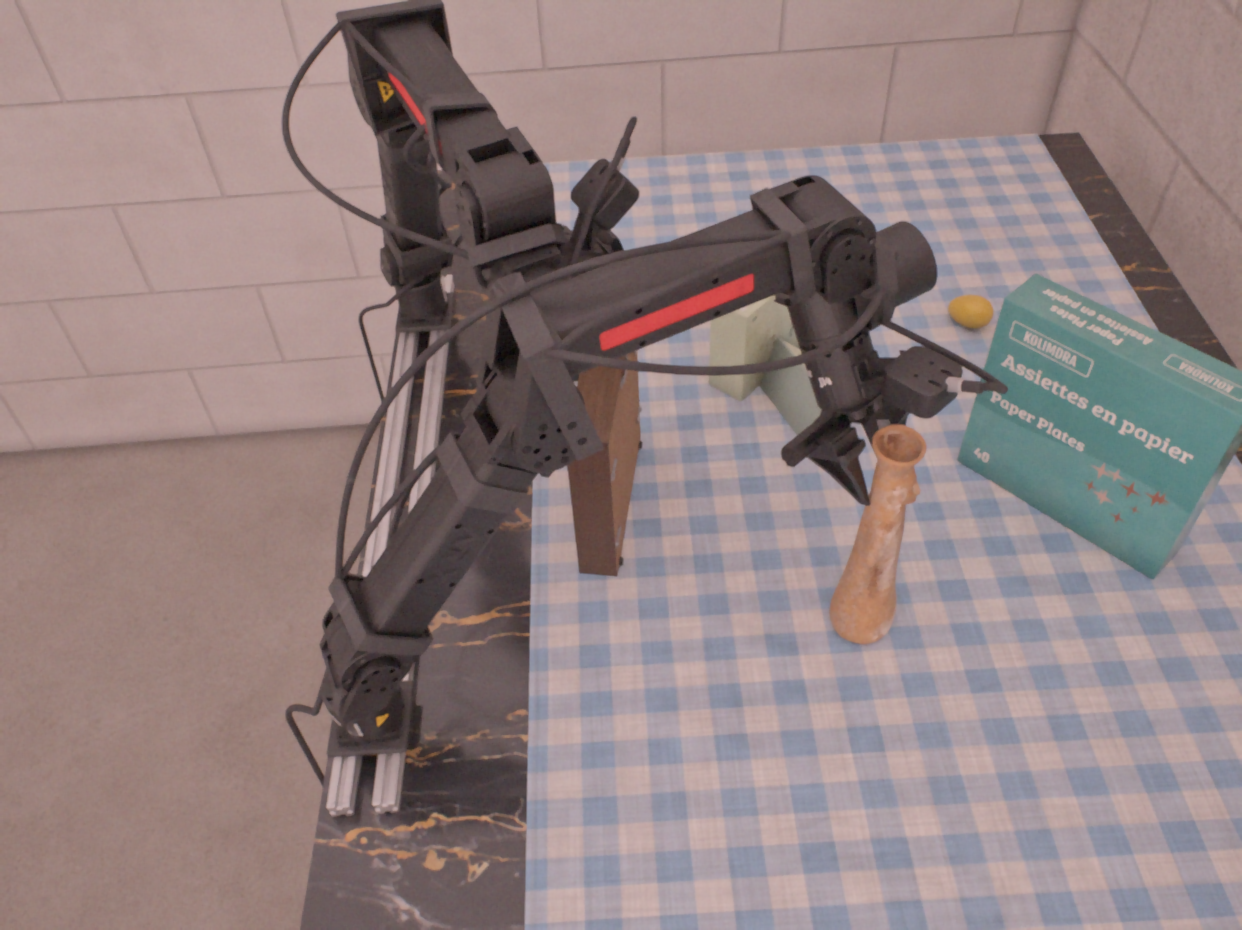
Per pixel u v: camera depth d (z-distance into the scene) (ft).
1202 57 4.674
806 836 2.875
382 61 2.885
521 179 2.704
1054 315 3.189
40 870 5.455
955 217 4.842
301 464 7.383
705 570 3.507
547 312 2.332
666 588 3.462
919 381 2.561
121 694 6.157
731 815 2.923
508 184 2.693
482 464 2.495
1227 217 4.583
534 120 5.978
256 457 7.446
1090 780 2.956
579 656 3.295
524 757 3.071
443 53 2.991
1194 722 3.067
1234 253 4.554
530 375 2.268
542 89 5.845
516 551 3.598
